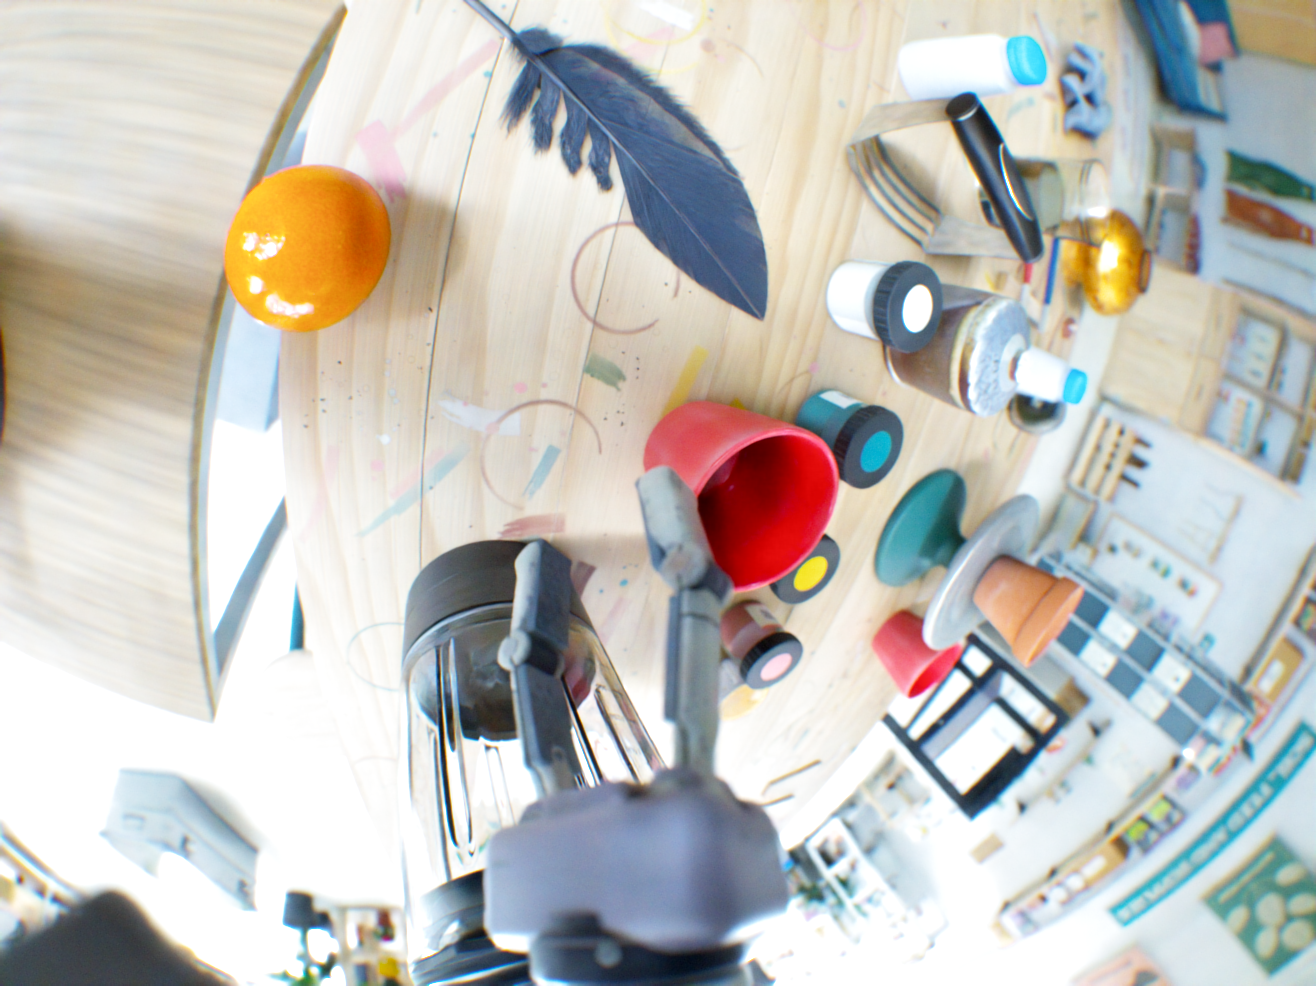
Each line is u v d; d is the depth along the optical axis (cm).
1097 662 114.7
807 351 33.5
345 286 15.6
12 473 12.7
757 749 62.6
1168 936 97.3
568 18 17.4
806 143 25.8
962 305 29.0
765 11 20.2
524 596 13.5
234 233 12.1
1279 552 123.2
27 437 13.0
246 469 81.5
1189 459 192.8
